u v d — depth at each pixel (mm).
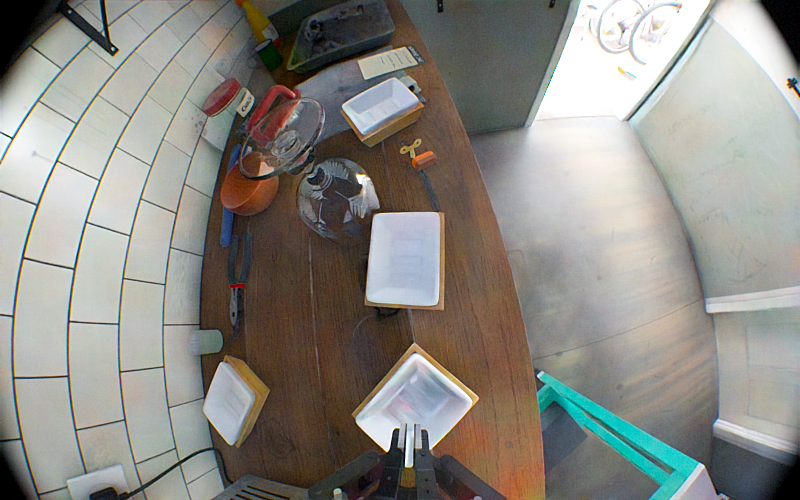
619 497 629
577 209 1092
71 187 122
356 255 302
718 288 662
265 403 276
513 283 253
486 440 216
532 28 636
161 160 276
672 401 702
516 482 193
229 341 286
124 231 210
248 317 315
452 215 289
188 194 340
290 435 258
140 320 221
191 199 347
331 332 283
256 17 413
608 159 1112
